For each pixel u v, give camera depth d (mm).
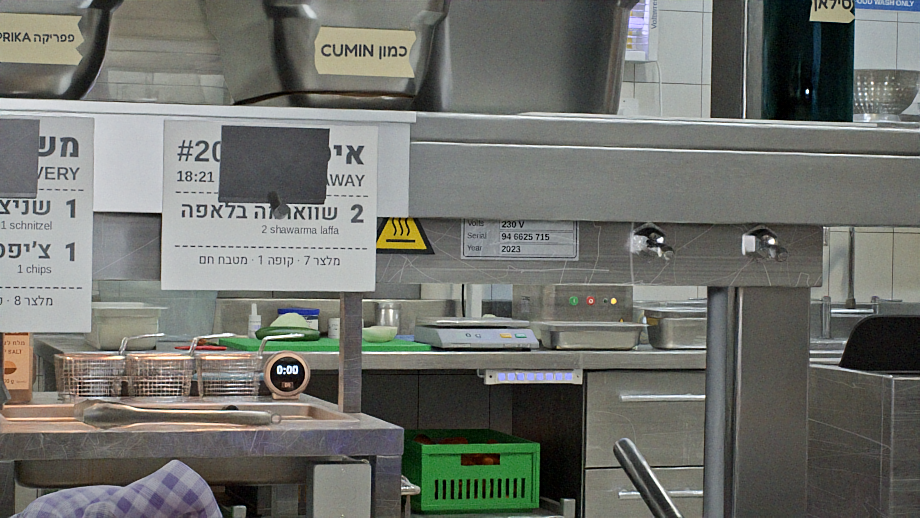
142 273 835
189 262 792
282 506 3813
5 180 769
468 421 5864
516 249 879
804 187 866
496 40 1106
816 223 868
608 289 5509
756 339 1060
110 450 3056
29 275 776
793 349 1066
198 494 1606
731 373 1063
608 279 891
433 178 821
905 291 6241
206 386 3686
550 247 883
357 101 857
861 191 874
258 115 791
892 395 1293
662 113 6011
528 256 880
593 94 1123
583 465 5290
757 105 1058
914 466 1298
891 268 6226
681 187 851
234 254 797
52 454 3032
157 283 5611
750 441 1061
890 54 6213
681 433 5348
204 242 794
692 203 852
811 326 6128
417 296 5815
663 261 898
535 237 881
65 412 3445
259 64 880
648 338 5468
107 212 831
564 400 5419
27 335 3489
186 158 791
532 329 5535
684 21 6025
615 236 891
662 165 848
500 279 877
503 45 1108
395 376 5802
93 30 823
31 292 776
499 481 5600
